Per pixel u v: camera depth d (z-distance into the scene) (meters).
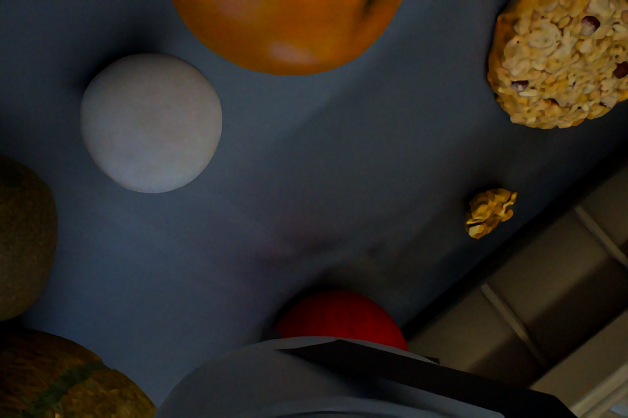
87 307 0.402
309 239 0.442
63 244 0.369
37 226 0.299
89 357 0.351
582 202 0.507
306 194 0.418
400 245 0.481
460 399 0.148
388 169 0.433
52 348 0.339
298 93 0.373
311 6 0.252
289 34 0.258
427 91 0.408
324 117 0.389
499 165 0.473
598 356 0.462
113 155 0.305
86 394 0.326
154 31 0.321
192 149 0.306
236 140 0.374
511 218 0.514
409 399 0.167
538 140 0.474
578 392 0.461
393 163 0.432
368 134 0.410
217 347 0.467
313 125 0.389
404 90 0.401
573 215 0.507
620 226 0.493
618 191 0.499
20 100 0.315
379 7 0.271
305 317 0.450
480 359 0.505
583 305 0.488
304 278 0.462
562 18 0.390
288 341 0.185
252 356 0.180
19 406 0.310
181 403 0.175
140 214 0.378
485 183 0.478
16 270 0.297
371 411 0.135
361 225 0.453
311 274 0.462
